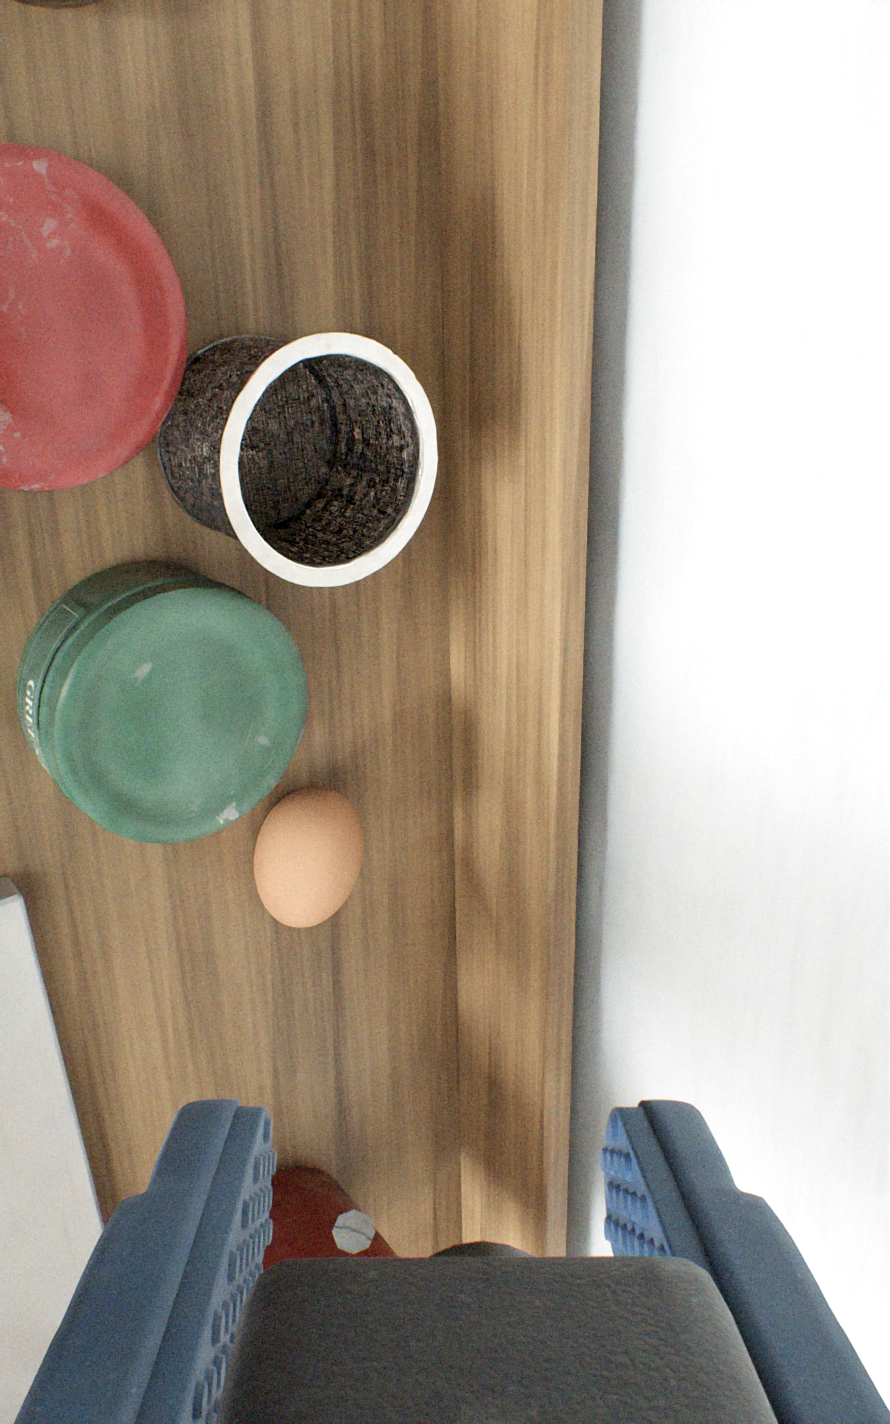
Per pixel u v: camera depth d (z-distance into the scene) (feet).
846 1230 1.394
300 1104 1.687
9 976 1.265
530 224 1.228
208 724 1.227
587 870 1.640
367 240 1.309
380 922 1.667
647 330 1.286
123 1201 0.360
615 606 1.448
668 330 1.261
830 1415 0.272
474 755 1.590
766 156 1.105
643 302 1.281
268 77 1.183
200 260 1.201
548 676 1.405
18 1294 1.412
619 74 1.226
